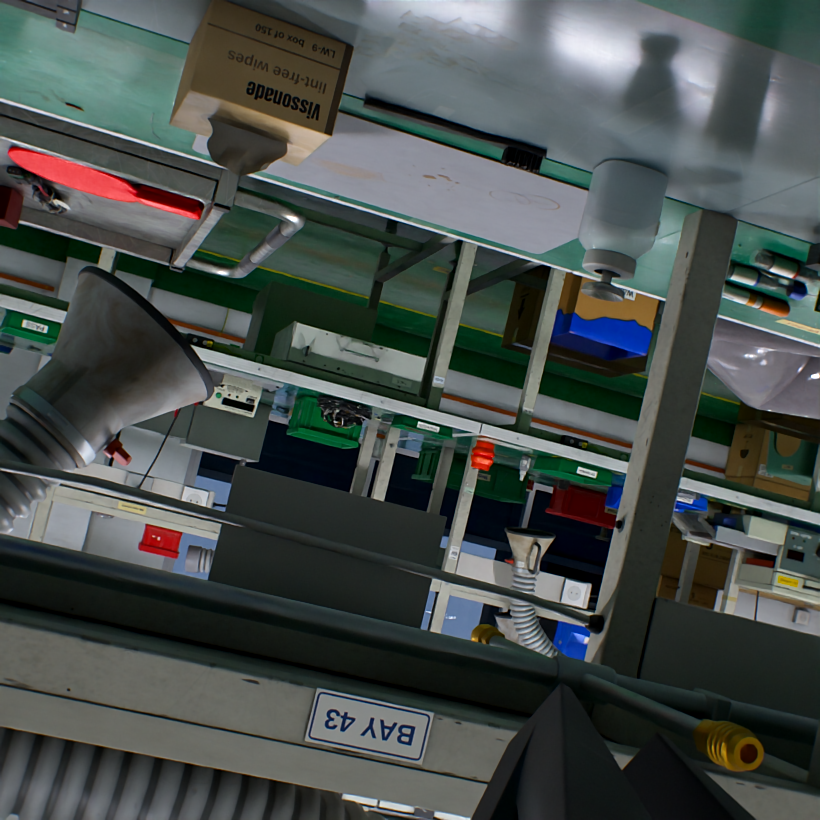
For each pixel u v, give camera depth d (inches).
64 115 58.02
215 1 39.92
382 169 53.81
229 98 40.03
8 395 283.91
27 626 28.08
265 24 40.38
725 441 323.00
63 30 46.46
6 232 284.23
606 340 169.03
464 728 30.25
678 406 48.67
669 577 208.42
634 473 48.98
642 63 37.14
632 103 40.35
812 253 50.01
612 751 31.14
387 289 257.35
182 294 292.77
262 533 46.62
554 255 61.72
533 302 205.31
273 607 37.46
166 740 28.62
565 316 169.97
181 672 28.77
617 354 178.66
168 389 48.67
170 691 28.71
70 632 28.35
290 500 46.88
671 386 48.63
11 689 27.89
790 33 32.96
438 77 42.18
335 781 29.47
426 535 48.03
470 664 38.85
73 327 48.30
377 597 47.54
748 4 31.96
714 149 42.60
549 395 312.53
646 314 170.80
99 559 36.50
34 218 82.30
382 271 210.57
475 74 41.13
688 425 48.75
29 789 32.92
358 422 159.86
